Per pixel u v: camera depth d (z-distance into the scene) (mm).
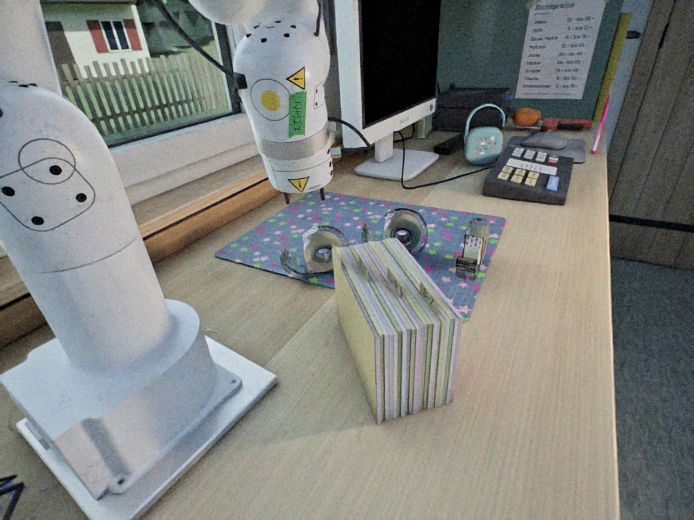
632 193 1997
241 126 801
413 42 872
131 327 295
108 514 286
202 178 763
